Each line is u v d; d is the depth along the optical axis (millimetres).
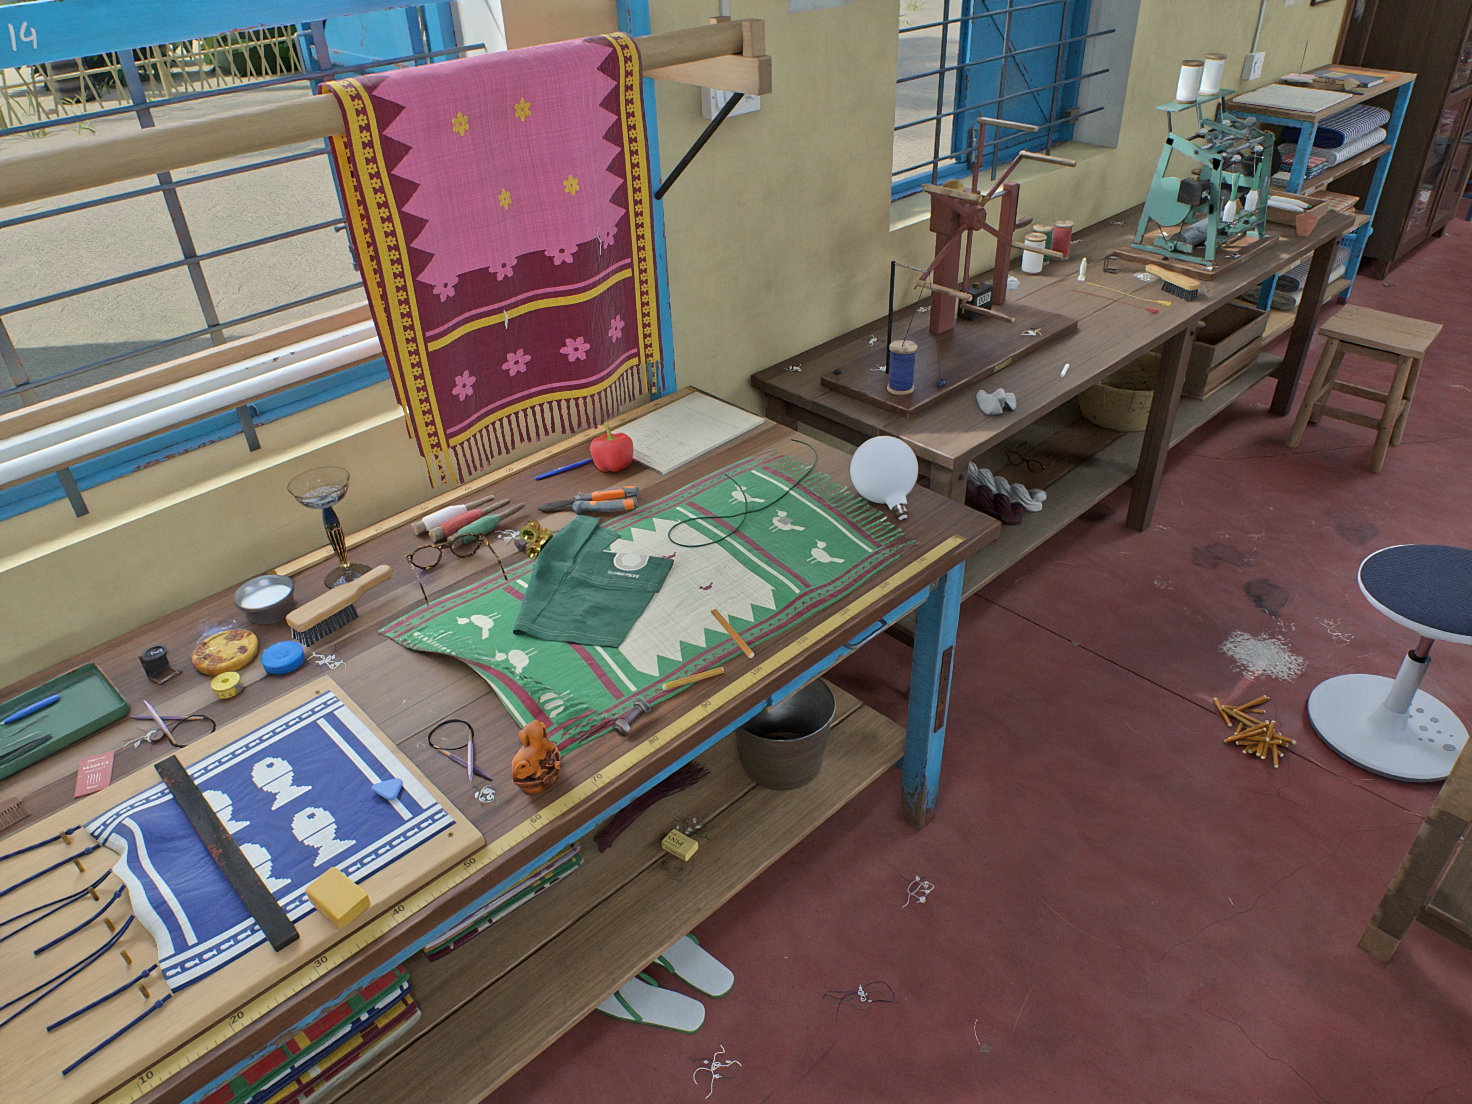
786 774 2087
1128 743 2484
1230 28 3602
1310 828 2250
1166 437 3040
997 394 2378
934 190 2258
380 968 1270
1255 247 3121
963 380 2413
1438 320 4521
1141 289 2923
